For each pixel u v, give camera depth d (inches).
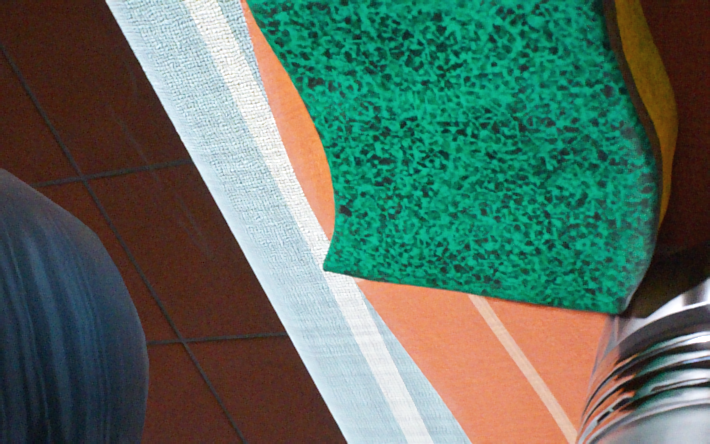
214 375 72.77
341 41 9.00
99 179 64.65
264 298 66.59
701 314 9.65
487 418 12.93
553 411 12.52
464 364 12.48
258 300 66.87
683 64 9.40
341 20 8.85
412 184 9.72
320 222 11.82
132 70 58.70
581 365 11.94
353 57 9.07
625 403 9.60
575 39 8.33
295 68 9.36
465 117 9.07
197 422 76.63
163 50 11.08
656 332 9.87
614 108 8.59
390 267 10.39
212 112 11.38
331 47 9.07
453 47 8.72
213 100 11.28
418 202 9.81
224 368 71.98
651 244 9.33
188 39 10.89
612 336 10.54
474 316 11.98
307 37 9.07
